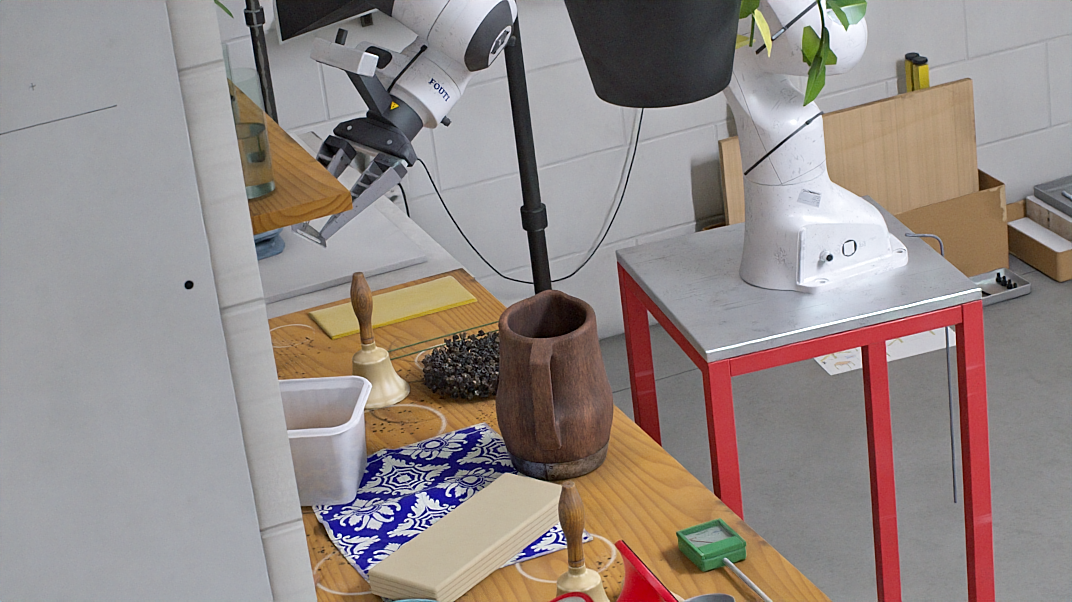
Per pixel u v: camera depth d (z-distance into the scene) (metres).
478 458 2.931
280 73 4.906
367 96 2.961
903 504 4.573
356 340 3.278
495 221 5.189
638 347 3.578
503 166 5.154
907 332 3.280
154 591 2.060
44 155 1.901
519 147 3.503
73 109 1.898
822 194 3.331
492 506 2.755
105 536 2.027
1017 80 5.555
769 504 4.634
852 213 3.353
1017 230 5.469
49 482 1.993
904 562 4.386
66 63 1.884
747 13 2.461
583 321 2.857
